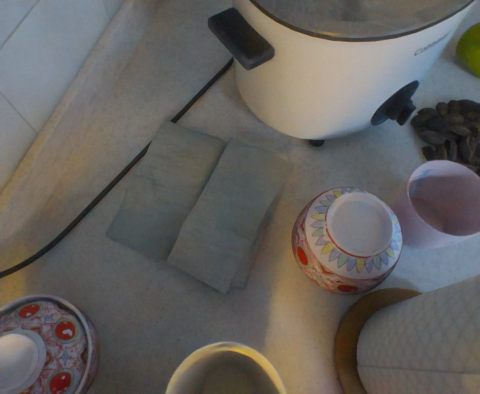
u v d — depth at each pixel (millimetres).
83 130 470
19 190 383
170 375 357
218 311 384
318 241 337
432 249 415
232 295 391
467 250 415
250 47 346
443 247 416
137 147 473
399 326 269
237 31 355
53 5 378
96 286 394
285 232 423
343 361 351
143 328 376
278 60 361
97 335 336
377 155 470
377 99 402
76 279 398
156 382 355
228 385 351
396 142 479
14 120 366
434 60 409
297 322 380
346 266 328
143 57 542
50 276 399
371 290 394
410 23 312
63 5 392
